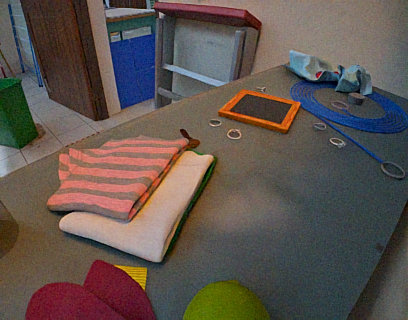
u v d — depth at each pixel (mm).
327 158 332
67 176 311
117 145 348
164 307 195
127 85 2281
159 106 1149
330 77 514
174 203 242
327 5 548
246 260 224
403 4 422
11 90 1676
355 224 247
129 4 5254
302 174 308
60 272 219
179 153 310
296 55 559
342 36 562
